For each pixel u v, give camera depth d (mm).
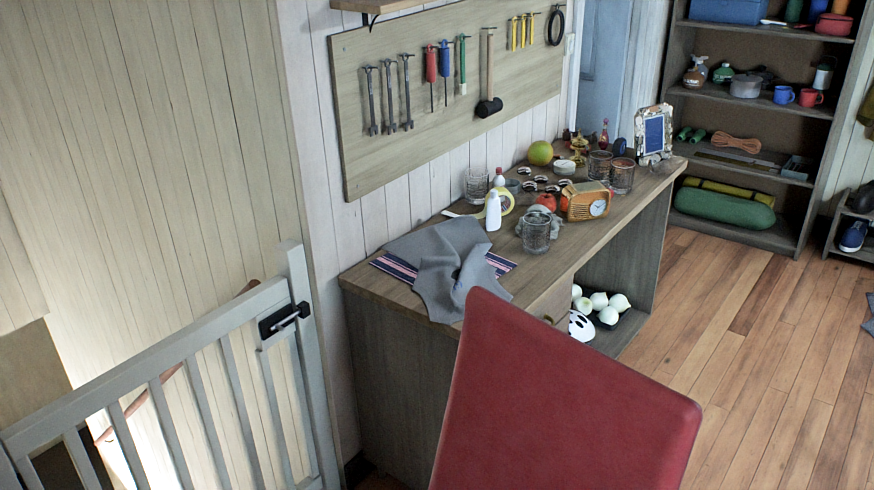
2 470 1273
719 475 2276
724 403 2579
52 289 3477
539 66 2461
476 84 2160
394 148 1916
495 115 2311
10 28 2413
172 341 1532
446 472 1179
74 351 3720
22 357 5233
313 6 1550
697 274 3394
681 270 3431
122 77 2041
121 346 3155
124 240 2578
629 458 894
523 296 1759
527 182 2338
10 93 2682
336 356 2011
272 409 1878
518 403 1027
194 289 2365
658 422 854
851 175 3504
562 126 2807
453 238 2032
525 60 2366
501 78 2272
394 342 1858
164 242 2355
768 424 2476
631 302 2943
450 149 2148
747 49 3538
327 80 1654
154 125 2043
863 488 2210
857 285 3265
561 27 2461
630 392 875
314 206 1747
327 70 1644
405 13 1813
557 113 2733
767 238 3542
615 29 3365
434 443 1949
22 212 3245
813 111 3165
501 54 2228
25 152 2862
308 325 1872
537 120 2611
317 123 1669
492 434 1080
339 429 2135
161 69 1878
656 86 3604
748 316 3068
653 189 2314
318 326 1934
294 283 1777
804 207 3697
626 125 3594
